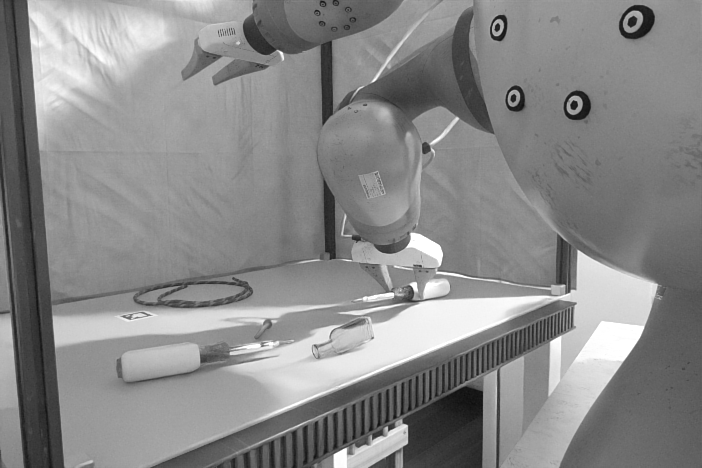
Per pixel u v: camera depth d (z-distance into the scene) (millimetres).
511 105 166
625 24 131
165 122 1063
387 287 895
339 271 1202
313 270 1220
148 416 497
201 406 516
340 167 622
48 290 358
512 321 798
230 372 603
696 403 219
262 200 1248
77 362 644
